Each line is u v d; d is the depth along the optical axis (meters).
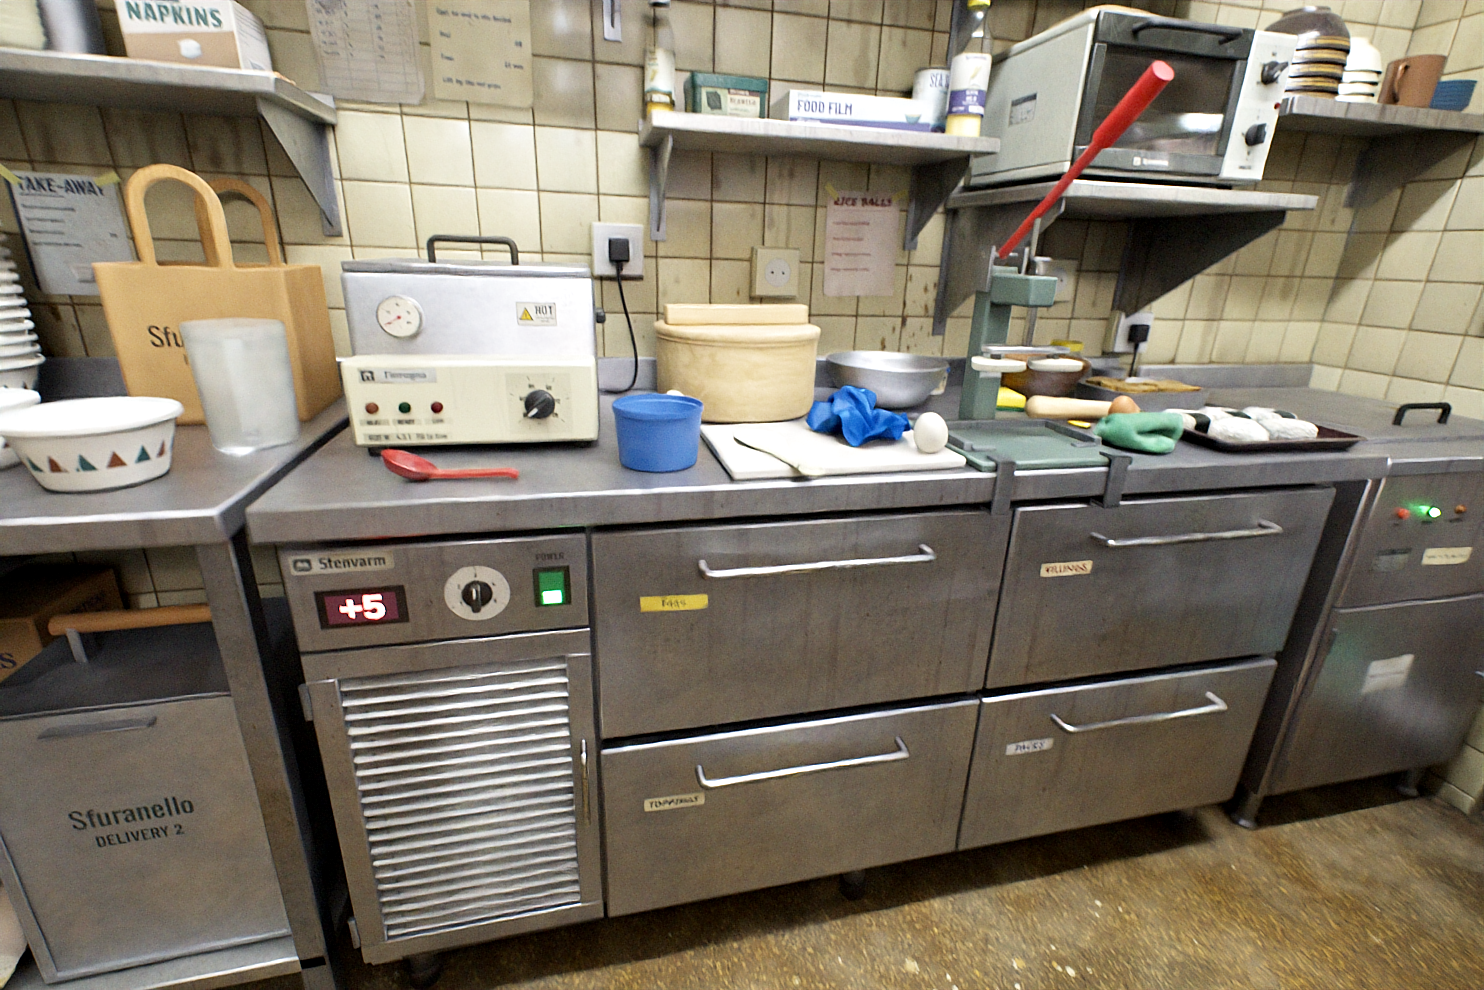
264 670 0.756
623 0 1.083
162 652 0.860
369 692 0.798
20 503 0.654
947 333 1.405
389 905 0.898
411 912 0.911
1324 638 1.180
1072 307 1.456
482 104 1.083
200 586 1.221
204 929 0.876
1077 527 0.950
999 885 1.200
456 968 1.032
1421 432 1.181
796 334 1.027
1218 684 1.130
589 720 0.868
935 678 0.979
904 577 0.907
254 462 0.793
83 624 0.823
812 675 0.925
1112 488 0.895
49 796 0.772
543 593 0.783
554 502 0.729
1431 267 1.418
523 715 0.859
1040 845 1.285
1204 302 1.530
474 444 0.894
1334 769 1.298
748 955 1.066
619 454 0.829
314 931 0.875
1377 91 1.458
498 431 0.851
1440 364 1.409
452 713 0.831
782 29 1.150
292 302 0.936
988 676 1.005
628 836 0.940
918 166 1.271
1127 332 1.466
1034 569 0.956
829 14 1.160
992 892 1.186
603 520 0.749
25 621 0.970
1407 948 1.120
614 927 1.102
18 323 0.951
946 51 1.224
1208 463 0.931
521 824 0.905
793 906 1.147
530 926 0.956
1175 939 1.118
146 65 0.793
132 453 0.694
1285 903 1.189
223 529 0.663
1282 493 1.022
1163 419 0.963
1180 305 1.518
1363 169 1.507
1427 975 1.079
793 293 1.266
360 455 0.832
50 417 0.724
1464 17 1.352
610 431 0.980
